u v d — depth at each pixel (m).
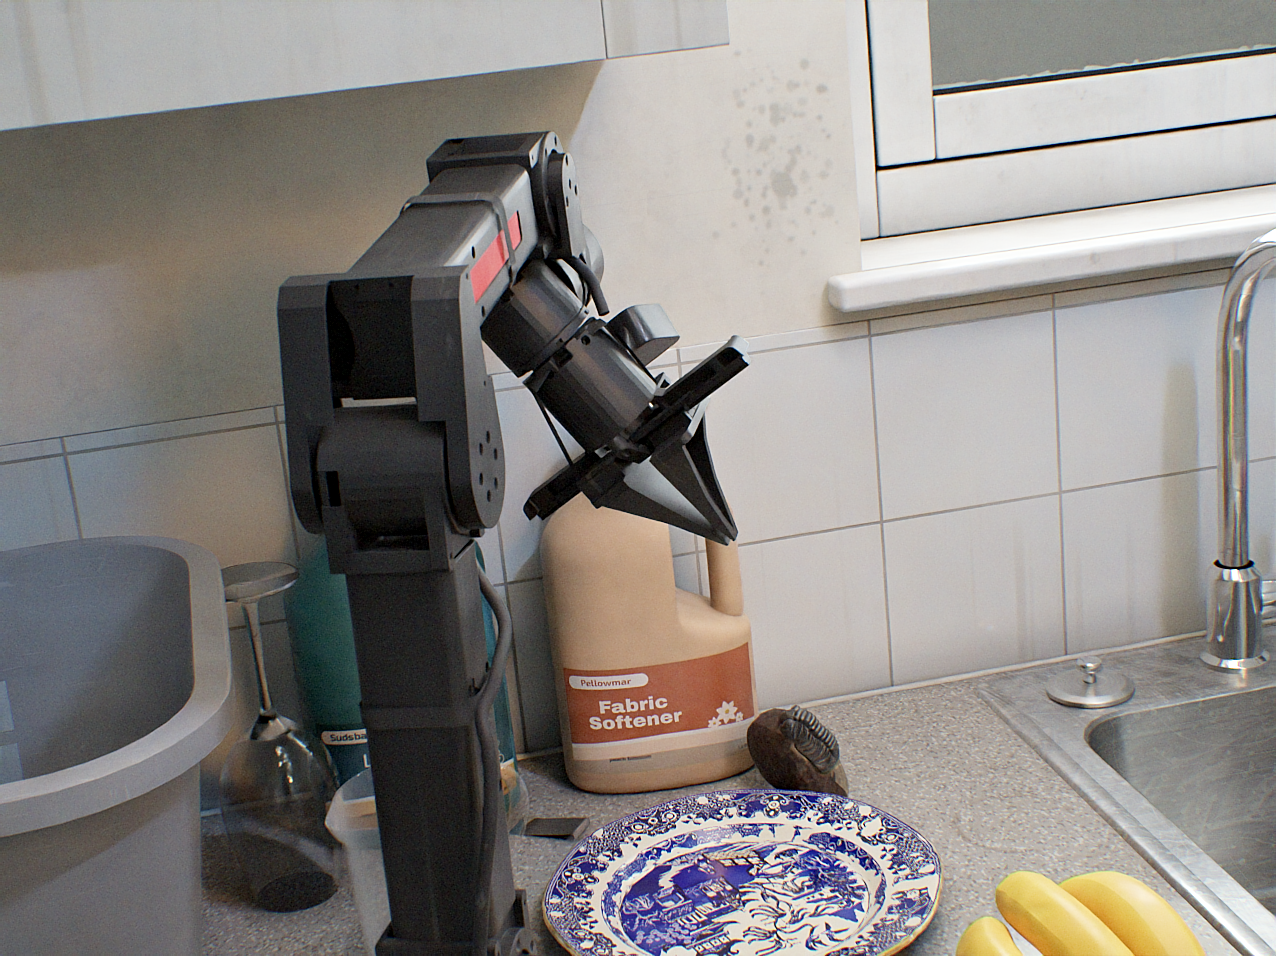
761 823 1.268
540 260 1.061
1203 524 1.520
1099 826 1.248
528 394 1.377
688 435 1.052
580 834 1.311
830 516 1.451
